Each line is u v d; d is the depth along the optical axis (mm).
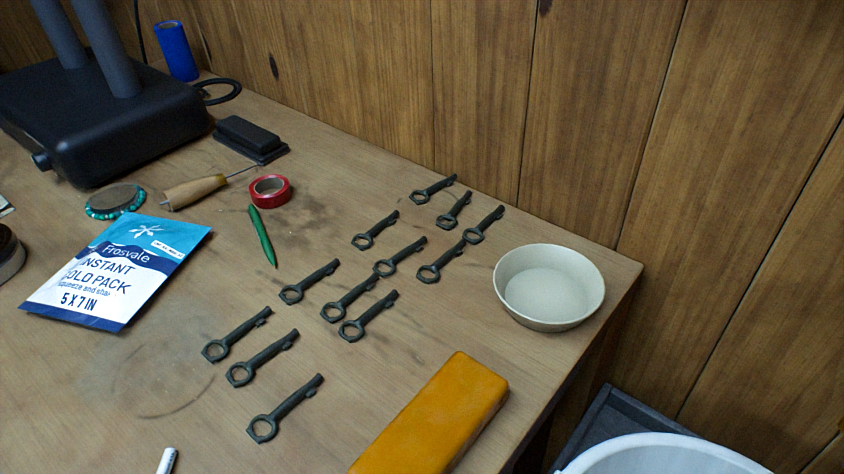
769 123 458
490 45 598
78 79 828
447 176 769
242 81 1001
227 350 527
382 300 567
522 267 599
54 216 709
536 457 1060
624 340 717
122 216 683
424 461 414
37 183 768
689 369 670
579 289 578
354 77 783
